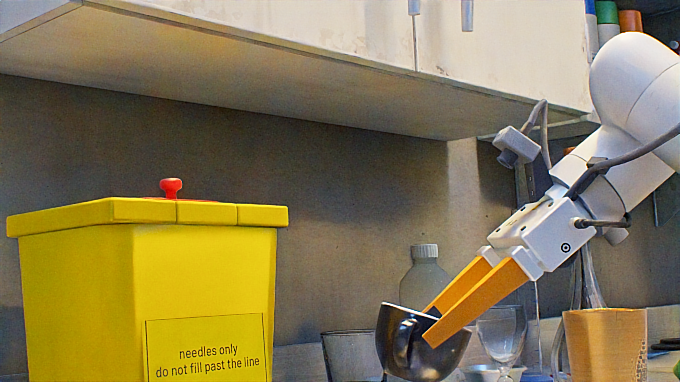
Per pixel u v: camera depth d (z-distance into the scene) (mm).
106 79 921
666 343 1707
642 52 744
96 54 826
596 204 786
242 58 863
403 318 773
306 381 1120
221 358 697
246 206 727
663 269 1976
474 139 1481
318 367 1138
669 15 1971
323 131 1214
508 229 829
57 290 685
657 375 1319
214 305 699
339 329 1197
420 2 905
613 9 1633
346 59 897
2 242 864
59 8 692
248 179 1105
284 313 1126
